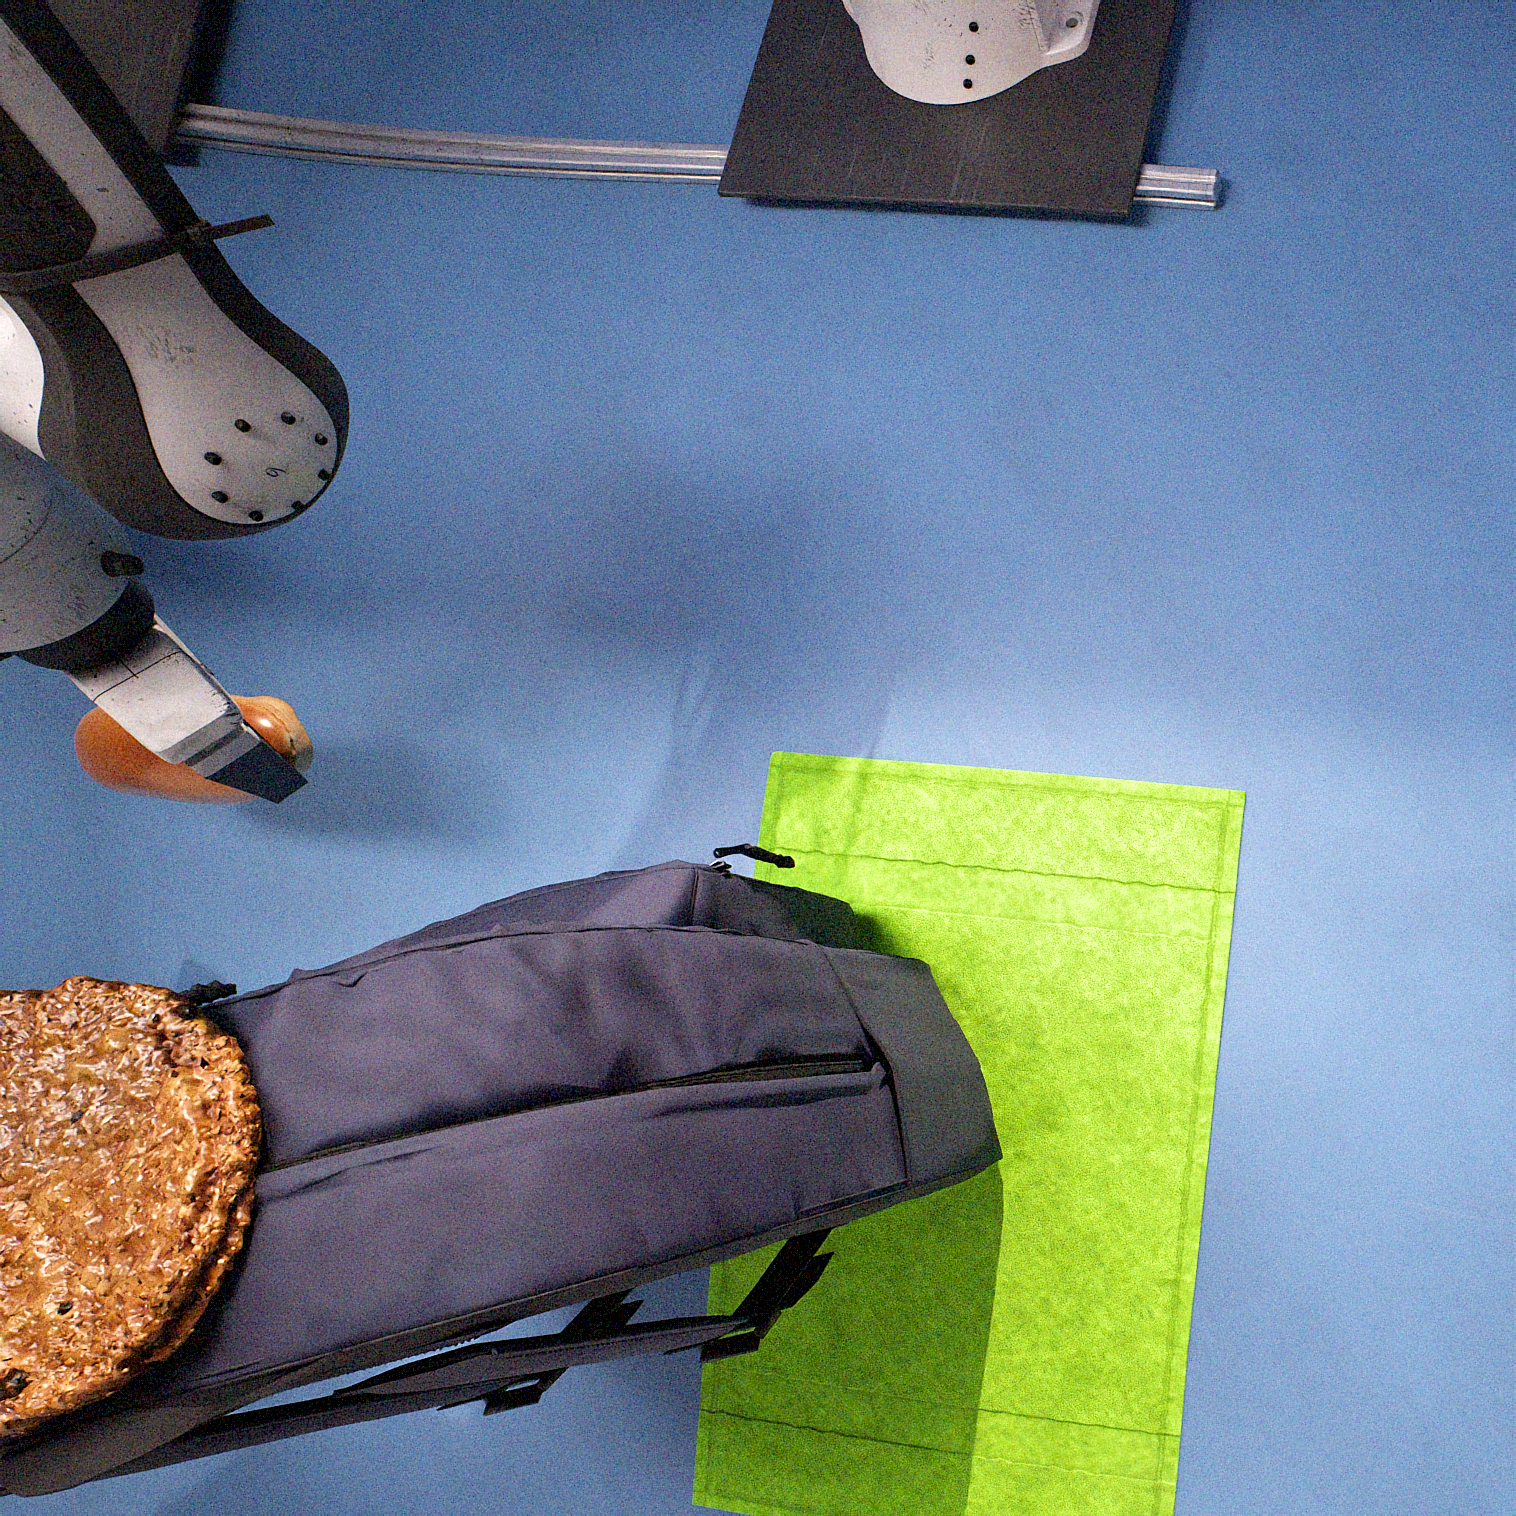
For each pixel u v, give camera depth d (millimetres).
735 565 776
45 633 493
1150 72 785
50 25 355
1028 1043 738
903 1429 713
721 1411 714
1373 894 749
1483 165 803
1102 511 777
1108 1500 708
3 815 762
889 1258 724
